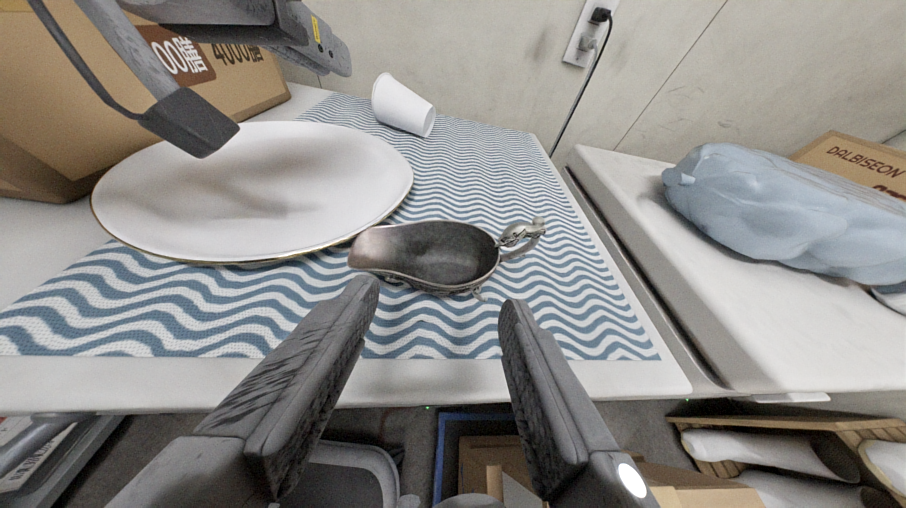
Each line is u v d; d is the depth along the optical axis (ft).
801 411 2.490
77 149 0.547
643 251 1.112
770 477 2.418
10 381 0.339
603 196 1.421
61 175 0.532
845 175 1.357
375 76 1.642
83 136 0.553
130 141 0.635
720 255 1.038
